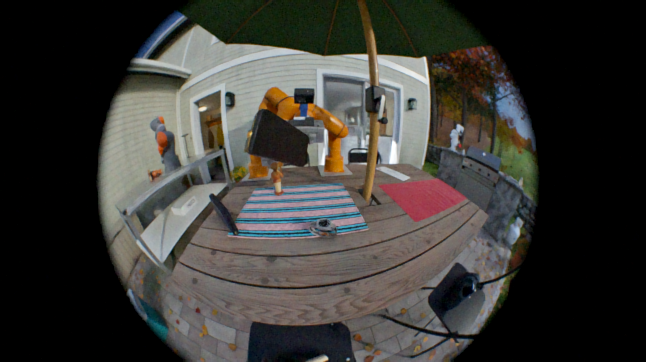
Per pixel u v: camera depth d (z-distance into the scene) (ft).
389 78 6.153
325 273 0.775
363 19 0.665
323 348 0.548
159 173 2.346
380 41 2.046
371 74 1.079
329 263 0.853
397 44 1.900
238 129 6.714
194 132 5.997
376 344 0.881
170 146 2.223
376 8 0.833
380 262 0.805
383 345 0.804
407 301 1.624
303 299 0.589
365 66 5.786
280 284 0.679
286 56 5.148
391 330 1.091
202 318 0.873
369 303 0.523
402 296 0.500
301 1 0.846
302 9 1.133
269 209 1.470
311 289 0.659
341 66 5.772
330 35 2.298
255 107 6.323
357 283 0.677
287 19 1.409
